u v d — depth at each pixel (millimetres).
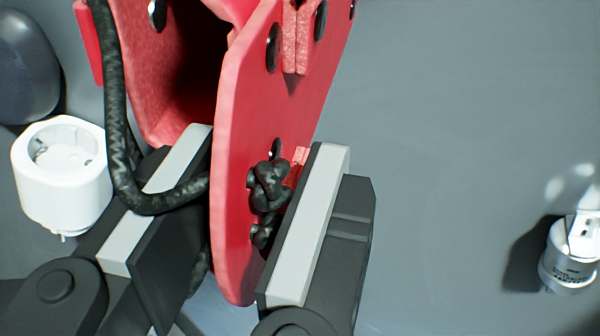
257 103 77
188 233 91
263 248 89
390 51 216
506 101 219
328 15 131
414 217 284
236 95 66
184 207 88
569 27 189
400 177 266
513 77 210
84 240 83
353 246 80
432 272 315
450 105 227
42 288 69
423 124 238
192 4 158
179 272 90
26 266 460
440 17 200
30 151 281
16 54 240
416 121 238
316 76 131
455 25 201
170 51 149
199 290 407
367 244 83
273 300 70
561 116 217
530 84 210
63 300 69
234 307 413
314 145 93
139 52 132
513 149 235
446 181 260
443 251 299
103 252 76
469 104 225
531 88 212
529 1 187
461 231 283
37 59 246
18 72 247
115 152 72
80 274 72
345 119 248
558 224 251
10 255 454
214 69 174
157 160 98
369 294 350
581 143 224
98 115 291
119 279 77
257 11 74
